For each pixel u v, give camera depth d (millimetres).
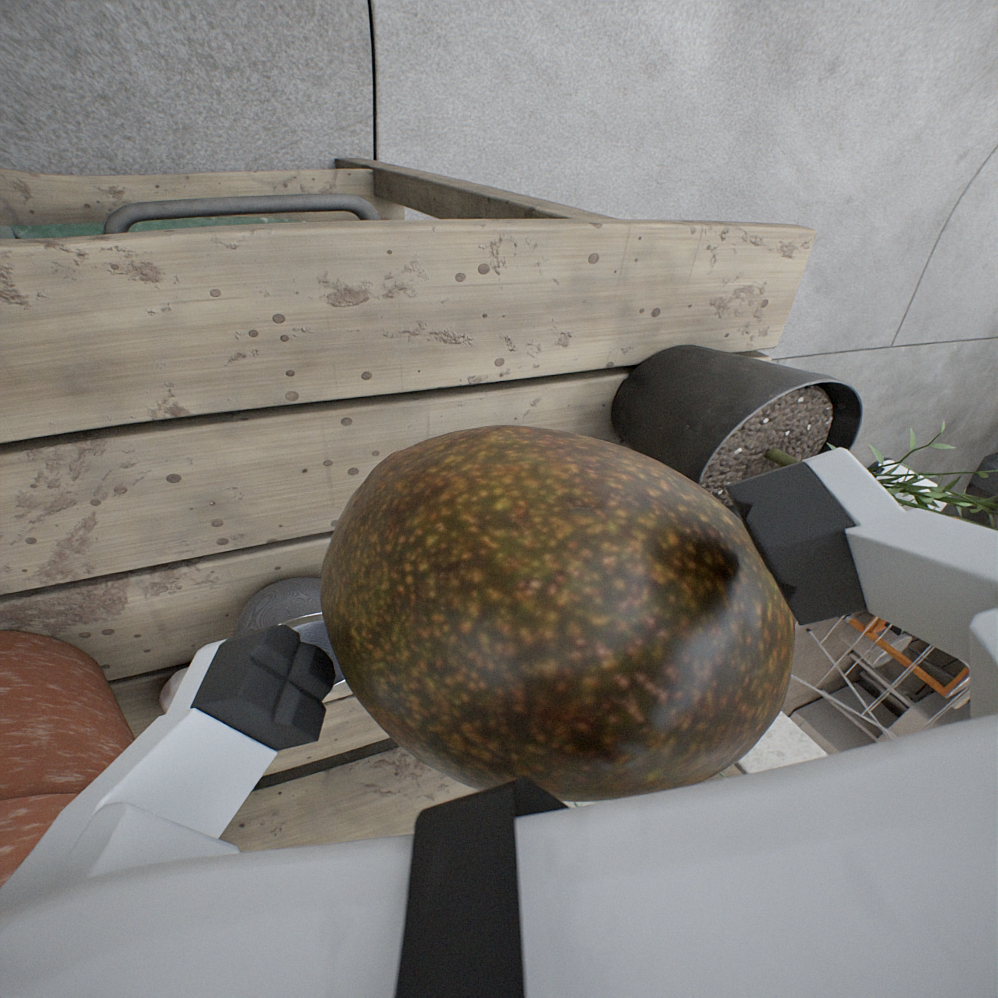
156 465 289
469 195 604
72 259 220
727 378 321
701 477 312
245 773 95
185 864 56
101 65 779
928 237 1659
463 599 79
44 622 318
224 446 298
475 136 1020
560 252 304
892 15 1196
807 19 1121
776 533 69
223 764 92
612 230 308
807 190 1378
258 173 764
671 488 92
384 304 285
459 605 79
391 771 537
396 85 916
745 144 1233
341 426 317
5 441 252
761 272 367
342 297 275
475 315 307
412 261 277
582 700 73
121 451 278
